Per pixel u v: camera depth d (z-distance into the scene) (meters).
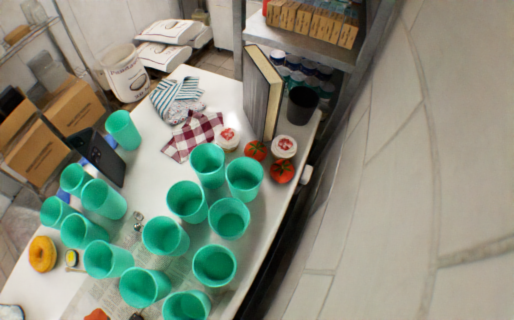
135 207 0.453
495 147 0.083
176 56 1.796
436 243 0.110
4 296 0.233
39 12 0.785
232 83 0.715
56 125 1.147
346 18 0.598
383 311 0.119
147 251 0.392
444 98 0.166
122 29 1.799
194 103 0.658
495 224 0.063
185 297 0.337
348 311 0.168
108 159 0.429
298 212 0.986
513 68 0.072
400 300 0.110
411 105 0.246
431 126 0.183
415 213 0.155
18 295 0.253
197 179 0.505
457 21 0.152
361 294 0.167
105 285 0.332
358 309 0.154
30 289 0.276
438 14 0.200
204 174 0.409
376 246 0.196
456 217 0.100
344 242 0.295
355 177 0.391
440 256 0.098
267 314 0.476
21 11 0.846
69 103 1.202
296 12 0.632
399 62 0.339
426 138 0.185
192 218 0.385
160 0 2.065
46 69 1.062
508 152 0.070
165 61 1.742
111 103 1.683
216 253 0.398
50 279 0.309
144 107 0.648
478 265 0.061
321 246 0.393
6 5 0.721
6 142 0.824
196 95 0.674
